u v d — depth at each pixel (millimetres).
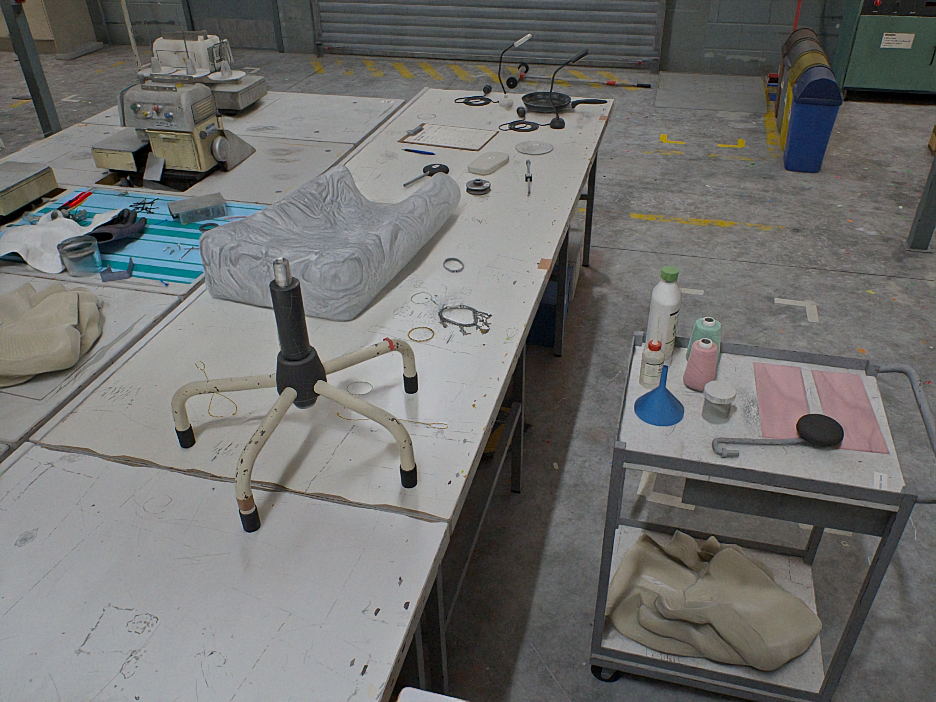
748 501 1461
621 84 6188
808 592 1919
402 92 6173
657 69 6486
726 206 4227
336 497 1347
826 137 4468
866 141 5045
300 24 7167
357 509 1323
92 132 2995
